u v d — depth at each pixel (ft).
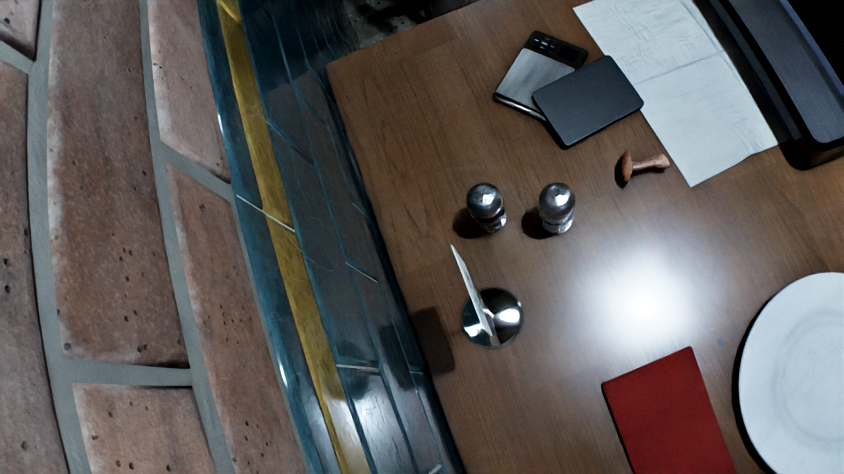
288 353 0.944
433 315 2.054
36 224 0.475
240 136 1.114
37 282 0.452
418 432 1.586
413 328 2.069
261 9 1.715
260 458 0.726
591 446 1.832
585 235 1.992
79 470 0.416
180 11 1.005
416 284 2.093
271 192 1.177
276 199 1.192
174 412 0.582
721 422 1.744
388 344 1.667
